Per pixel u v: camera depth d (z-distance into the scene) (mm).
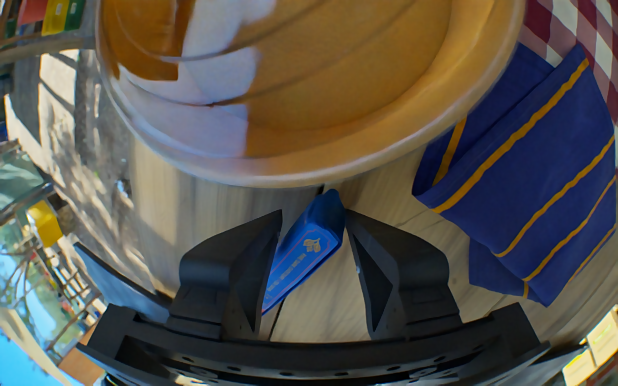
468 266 141
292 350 53
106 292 332
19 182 1750
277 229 134
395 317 67
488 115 100
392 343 56
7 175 1644
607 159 67
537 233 111
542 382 163
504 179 107
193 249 78
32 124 1840
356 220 118
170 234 207
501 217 111
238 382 61
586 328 126
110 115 1207
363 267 110
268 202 160
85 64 1098
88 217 1931
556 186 96
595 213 87
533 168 99
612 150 63
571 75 66
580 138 77
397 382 60
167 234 209
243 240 91
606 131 61
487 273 134
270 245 123
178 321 58
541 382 163
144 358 55
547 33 65
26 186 1799
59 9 662
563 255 103
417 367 52
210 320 59
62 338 8574
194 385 972
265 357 51
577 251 100
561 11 51
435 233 138
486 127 102
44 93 1430
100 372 1932
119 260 2038
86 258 292
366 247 102
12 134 2844
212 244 84
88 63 1086
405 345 52
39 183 2007
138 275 2005
